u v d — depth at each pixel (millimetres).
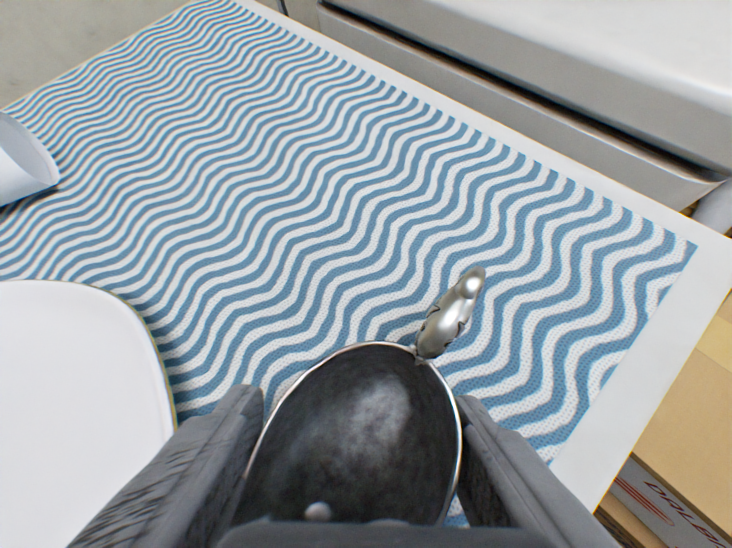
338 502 120
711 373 288
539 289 164
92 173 239
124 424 150
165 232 207
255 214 206
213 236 202
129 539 51
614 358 146
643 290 158
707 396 280
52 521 136
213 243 199
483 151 208
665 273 161
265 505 107
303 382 112
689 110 229
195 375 164
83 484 141
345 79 255
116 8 367
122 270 198
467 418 99
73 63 370
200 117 254
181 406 158
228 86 268
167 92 274
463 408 104
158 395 143
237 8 323
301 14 529
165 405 138
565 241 174
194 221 209
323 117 239
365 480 124
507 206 188
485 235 181
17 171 204
